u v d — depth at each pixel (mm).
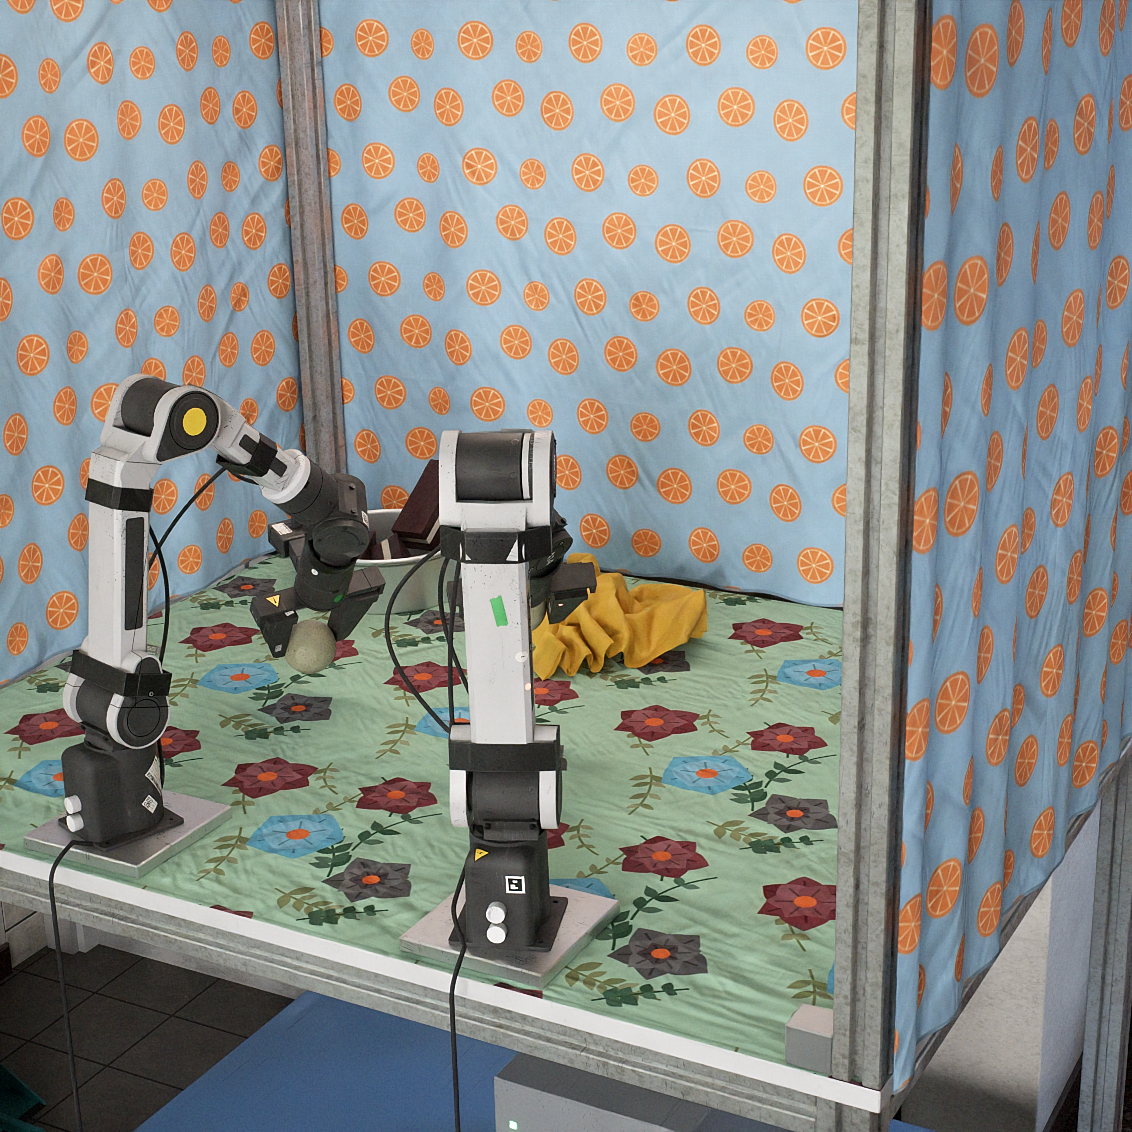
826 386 2429
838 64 2305
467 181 2585
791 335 2434
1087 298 1677
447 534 1623
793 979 1682
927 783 1503
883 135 1308
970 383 1431
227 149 2573
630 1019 1629
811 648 2387
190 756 2134
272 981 3395
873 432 1374
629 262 2513
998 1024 2825
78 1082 3164
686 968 1702
